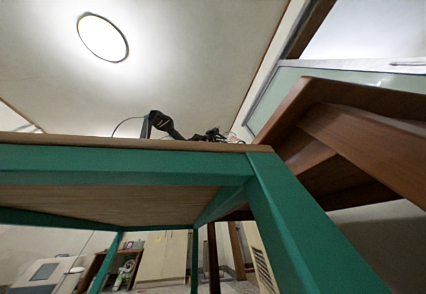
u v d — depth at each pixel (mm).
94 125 2217
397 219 411
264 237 75
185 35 1276
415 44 1423
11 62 1402
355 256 54
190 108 2008
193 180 95
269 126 163
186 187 190
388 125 80
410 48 1454
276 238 66
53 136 99
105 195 206
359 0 1130
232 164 98
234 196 141
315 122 126
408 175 70
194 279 573
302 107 133
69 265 1503
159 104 1923
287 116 143
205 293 1240
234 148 115
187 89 1746
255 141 195
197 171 87
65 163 80
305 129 137
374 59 498
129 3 1088
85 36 1202
